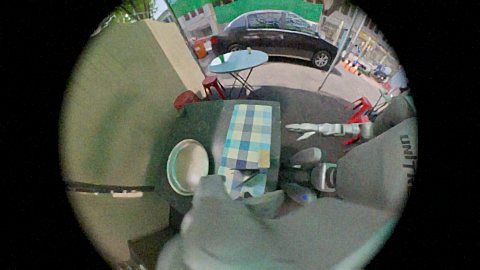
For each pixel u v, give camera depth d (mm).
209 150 418
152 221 603
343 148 814
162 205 846
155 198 767
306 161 388
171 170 407
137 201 512
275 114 422
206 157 375
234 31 1258
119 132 401
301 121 1125
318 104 1166
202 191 71
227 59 844
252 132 408
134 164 556
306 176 855
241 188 326
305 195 305
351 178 113
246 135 408
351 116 918
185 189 361
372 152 66
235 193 323
